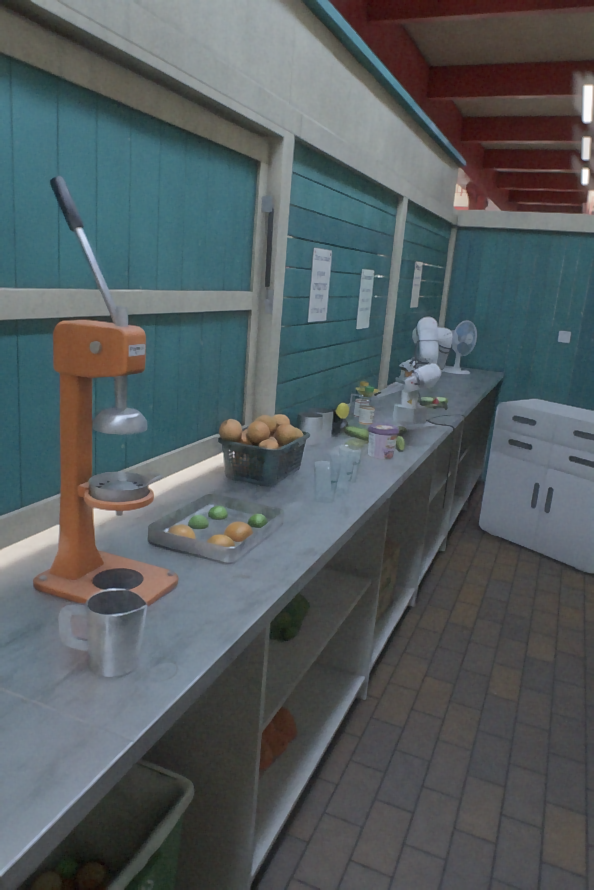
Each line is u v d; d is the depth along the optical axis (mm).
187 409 2027
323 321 2907
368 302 3469
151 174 1676
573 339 5063
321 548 1612
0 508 1394
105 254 1566
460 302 5333
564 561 3953
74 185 1437
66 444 1286
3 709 959
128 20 1416
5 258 1299
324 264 2797
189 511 1736
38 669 1057
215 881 1635
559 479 3926
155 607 1275
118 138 1542
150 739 956
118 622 1025
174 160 1756
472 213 5111
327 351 3018
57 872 1460
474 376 4942
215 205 1982
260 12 2010
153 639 1167
